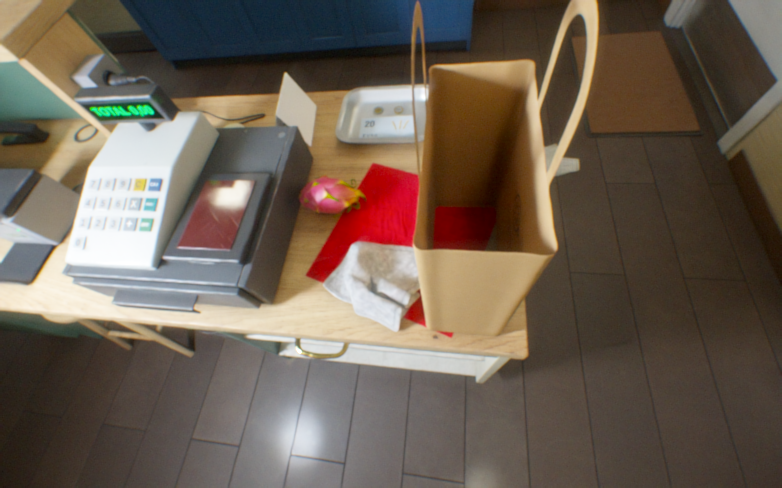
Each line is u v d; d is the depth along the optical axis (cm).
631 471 102.0
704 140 152.2
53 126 98.2
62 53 68.8
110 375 140.7
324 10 193.0
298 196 69.1
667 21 189.5
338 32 203.4
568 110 171.9
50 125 98.6
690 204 139.0
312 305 60.3
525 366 119.6
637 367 114.5
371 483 110.1
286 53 224.4
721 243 129.8
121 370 141.0
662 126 157.3
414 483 108.4
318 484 112.1
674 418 106.6
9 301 70.6
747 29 144.2
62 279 71.3
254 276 54.6
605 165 153.5
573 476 103.5
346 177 73.1
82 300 68.0
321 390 125.8
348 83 207.3
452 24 191.6
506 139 48.8
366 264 60.4
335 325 58.0
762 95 135.8
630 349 117.4
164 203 56.9
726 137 145.3
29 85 88.6
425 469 109.7
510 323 53.9
